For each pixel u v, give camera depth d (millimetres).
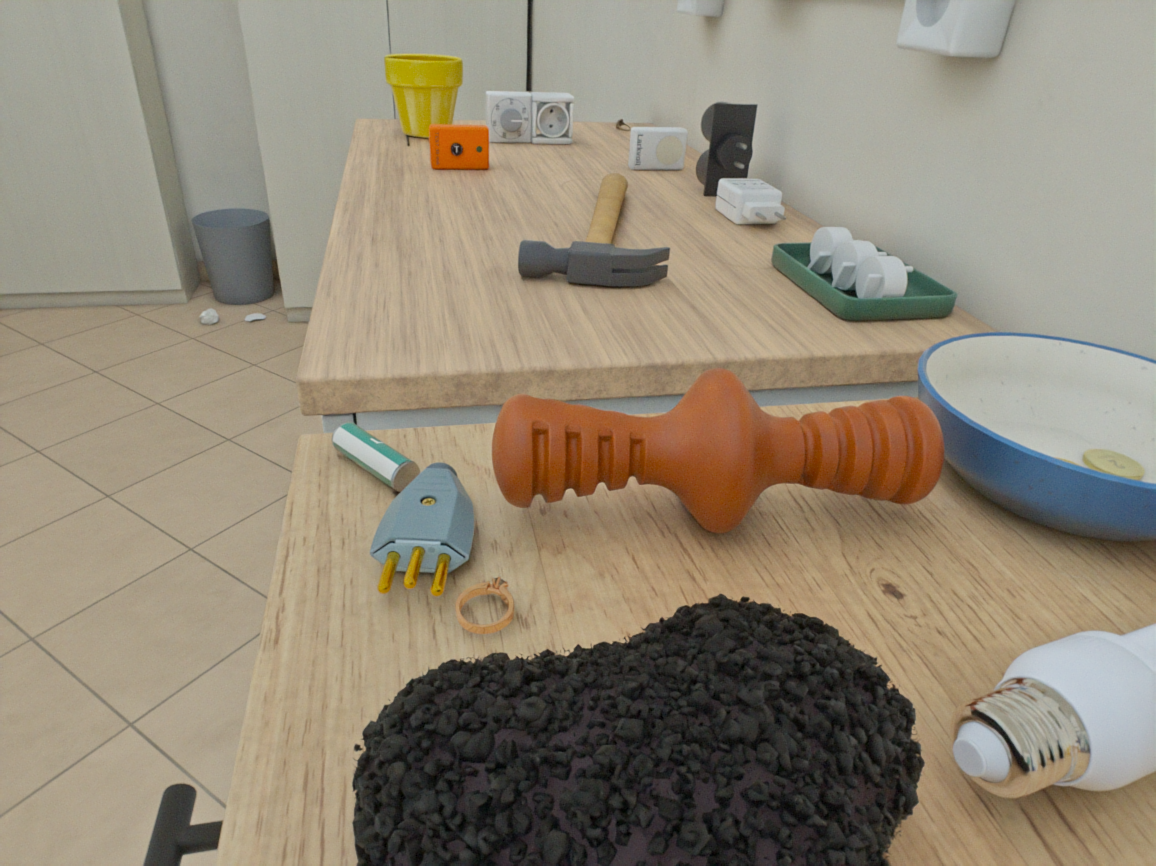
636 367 467
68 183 2420
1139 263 432
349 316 507
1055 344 408
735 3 920
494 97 1018
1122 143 437
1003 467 318
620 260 561
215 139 2669
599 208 692
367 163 903
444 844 154
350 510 327
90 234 2507
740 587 296
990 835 213
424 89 1005
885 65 645
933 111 590
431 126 866
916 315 543
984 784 210
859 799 168
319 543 307
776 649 189
